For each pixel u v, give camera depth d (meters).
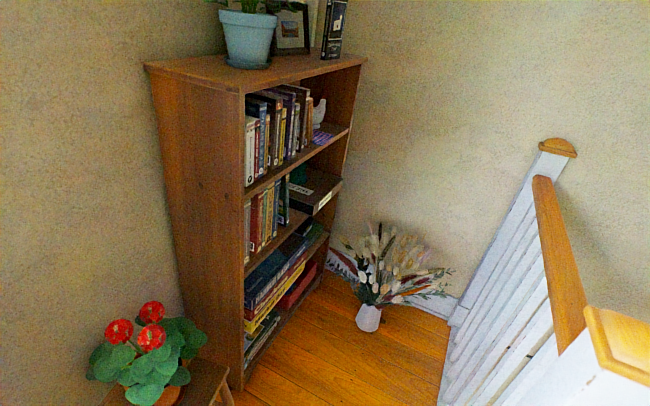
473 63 1.230
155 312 0.789
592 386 0.468
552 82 1.150
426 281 1.493
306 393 1.376
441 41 1.246
